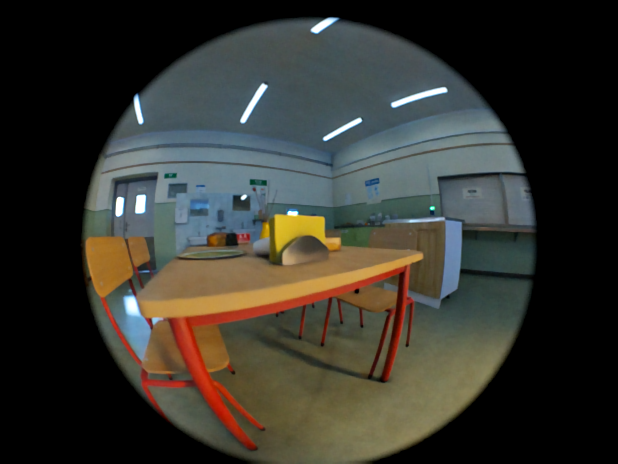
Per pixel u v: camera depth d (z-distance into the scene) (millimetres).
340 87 2052
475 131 1575
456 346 696
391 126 3098
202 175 3065
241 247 978
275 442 300
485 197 1893
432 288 1353
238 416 411
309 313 1505
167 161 2547
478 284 1588
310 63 1500
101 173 1395
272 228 430
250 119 2905
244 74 1575
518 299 745
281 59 1377
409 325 832
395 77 1546
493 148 1377
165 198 2650
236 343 989
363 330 1158
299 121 3172
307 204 4566
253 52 1133
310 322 1336
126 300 1183
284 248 438
